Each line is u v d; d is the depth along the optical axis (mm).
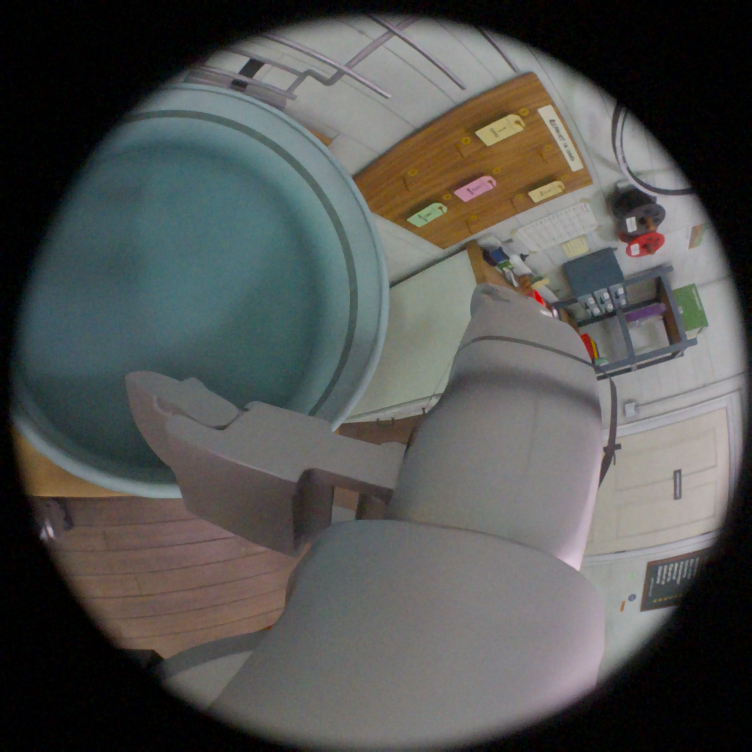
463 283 1054
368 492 65
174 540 936
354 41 304
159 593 816
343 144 569
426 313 1158
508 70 360
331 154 364
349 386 328
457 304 1071
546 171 645
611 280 1056
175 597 854
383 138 565
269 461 64
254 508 67
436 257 1119
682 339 1105
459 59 349
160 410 76
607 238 984
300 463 65
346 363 364
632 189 621
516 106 443
